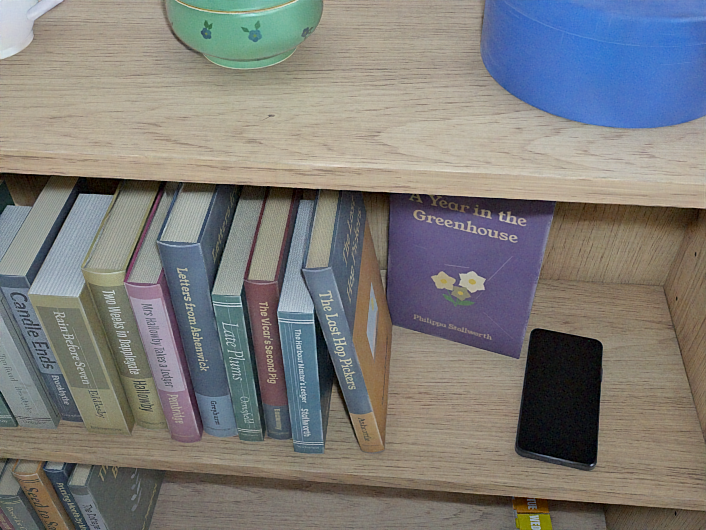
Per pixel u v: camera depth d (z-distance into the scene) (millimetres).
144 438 714
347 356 604
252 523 1021
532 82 468
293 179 449
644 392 747
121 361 650
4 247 639
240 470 699
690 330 761
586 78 445
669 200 436
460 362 774
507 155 445
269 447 706
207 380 653
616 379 758
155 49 531
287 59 521
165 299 581
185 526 1019
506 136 458
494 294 727
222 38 477
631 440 710
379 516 1027
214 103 484
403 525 1018
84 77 506
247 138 458
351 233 620
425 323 789
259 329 603
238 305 580
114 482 880
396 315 796
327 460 696
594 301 831
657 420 725
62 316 600
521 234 667
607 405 737
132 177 458
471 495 1048
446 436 714
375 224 821
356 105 482
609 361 774
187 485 1061
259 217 616
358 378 624
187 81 502
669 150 448
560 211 787
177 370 636
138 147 452
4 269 593
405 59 520
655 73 434
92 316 611
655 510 832
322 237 567
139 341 631
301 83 500
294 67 514
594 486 677
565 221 796
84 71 511
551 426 710
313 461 696
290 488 1057
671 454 699
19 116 475
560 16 428
